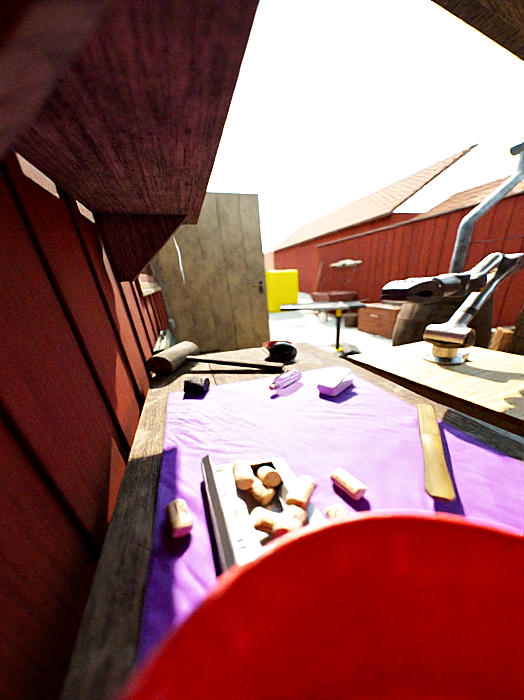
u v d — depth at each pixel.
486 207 1.490
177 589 0.217
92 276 0.509
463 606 0.145
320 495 0.302
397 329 1.768
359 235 4.300
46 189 0.391
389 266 3.860
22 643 0.182
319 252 5.634
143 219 0.610
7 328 0.239
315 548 0.141
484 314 1.469
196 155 0.336
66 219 0.442
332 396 0.543
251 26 0.168
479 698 0.139
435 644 0.148
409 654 0.149
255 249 2.307
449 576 0.146
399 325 1.750
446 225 2.944
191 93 0.225
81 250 0.481
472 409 0.531
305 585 0.141
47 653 0.201
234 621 0.120
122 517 0.291
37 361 0.272
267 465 0.335
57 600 0.224
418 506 0.281
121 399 0.513
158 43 0.176
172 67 0.196
